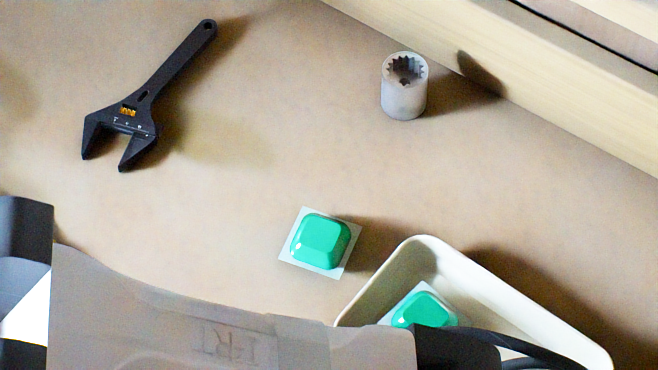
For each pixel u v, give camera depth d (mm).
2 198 638
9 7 1266
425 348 712
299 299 1102
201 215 1145
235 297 1105
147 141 1173
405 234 1129
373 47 1227
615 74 1093
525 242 1121
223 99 1205
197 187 1159
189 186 1160
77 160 1178
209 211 1147
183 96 1208
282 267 1117
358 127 1184
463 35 1166
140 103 1193
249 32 1241
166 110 1201
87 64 1230
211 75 1218
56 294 627
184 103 1204
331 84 1208
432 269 1106
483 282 1089
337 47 1229
